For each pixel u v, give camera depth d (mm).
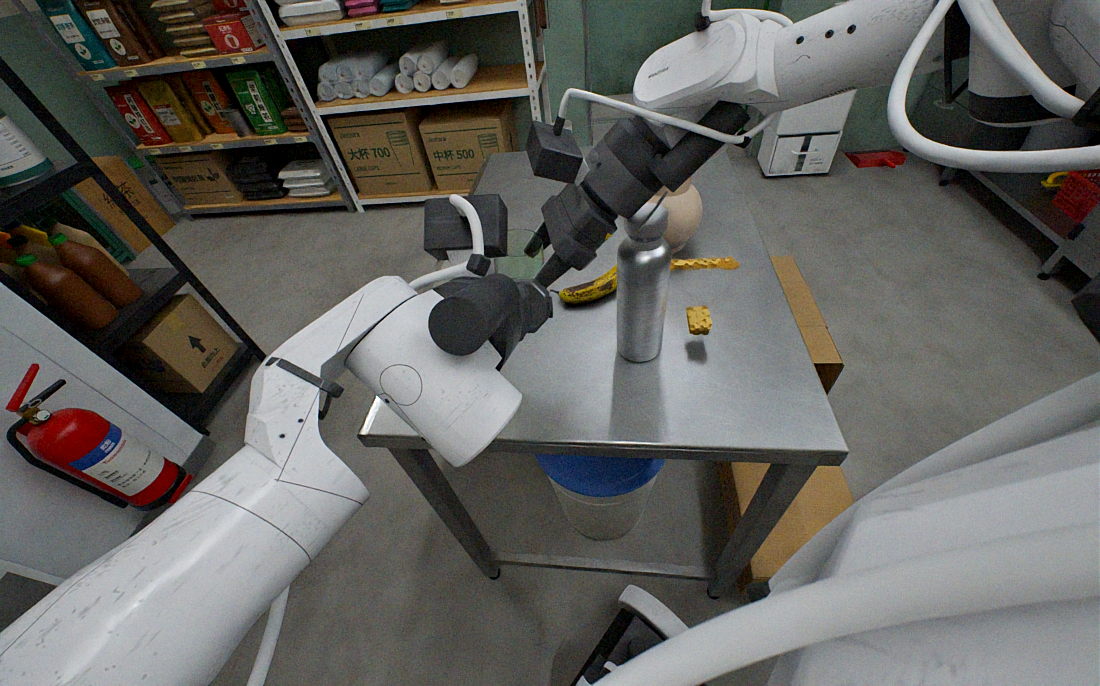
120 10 2292
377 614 1207
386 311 251
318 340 227
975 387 1473
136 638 157
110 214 2681
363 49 2582
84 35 2300
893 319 1720
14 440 1040
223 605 176
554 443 618
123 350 1577
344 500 215
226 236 2872
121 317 1447
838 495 1129
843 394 1514
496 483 1435
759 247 863
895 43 309
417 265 2374
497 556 1114
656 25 3477
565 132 472
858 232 2125
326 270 2446
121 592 162
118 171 2725
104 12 2215
